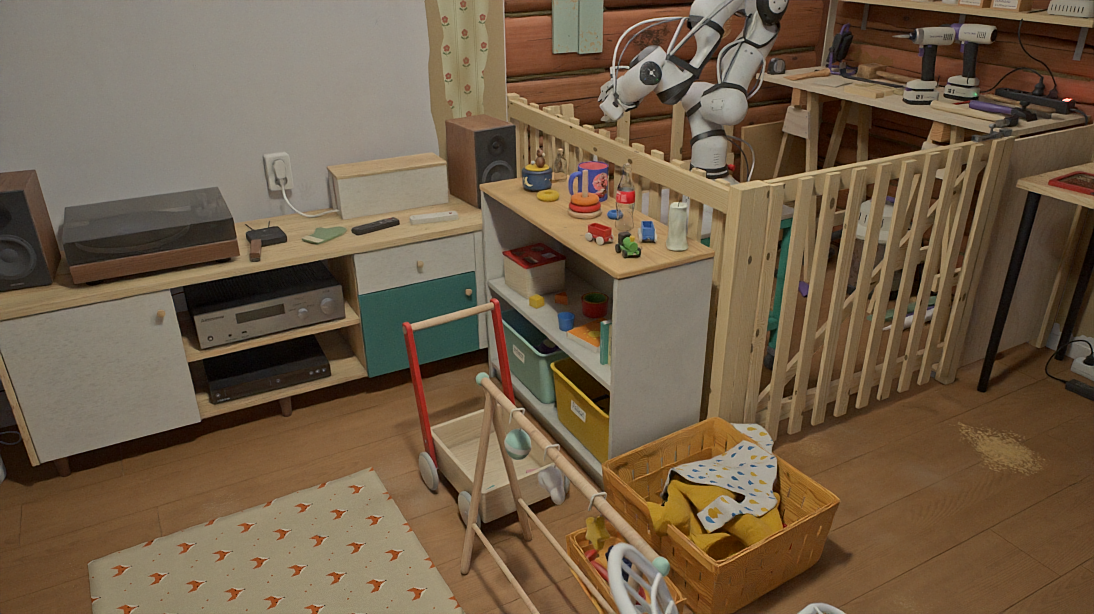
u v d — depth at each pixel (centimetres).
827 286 349.0
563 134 264.3
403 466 235.3
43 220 219.2
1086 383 276.6
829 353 235.5
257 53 248.5
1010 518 214.8
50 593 191.3
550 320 237.7
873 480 229.3
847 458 238.6
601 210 224.6
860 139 348.0
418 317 262.6
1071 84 277.3
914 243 235.0
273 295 242.7
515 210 230.9
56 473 232.5
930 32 277.9
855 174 210.9
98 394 222.1
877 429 252.0
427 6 268.4
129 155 242.1
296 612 185.7
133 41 231.2
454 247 259.1
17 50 218.8
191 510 218.0
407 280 255.4
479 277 268.2
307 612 185.7
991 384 276.1
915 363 263.1
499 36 284.8
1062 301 292.0
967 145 231.7
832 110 371.6
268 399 249.9
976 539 207.6
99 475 231.7
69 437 222.7
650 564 92.9
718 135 251.9
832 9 356.0
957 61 313.0
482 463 184.9
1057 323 295.4
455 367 286.8
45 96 226.0
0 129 223.8
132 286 215.4
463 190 276.3
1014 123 258.1
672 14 321.5
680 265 197.5
